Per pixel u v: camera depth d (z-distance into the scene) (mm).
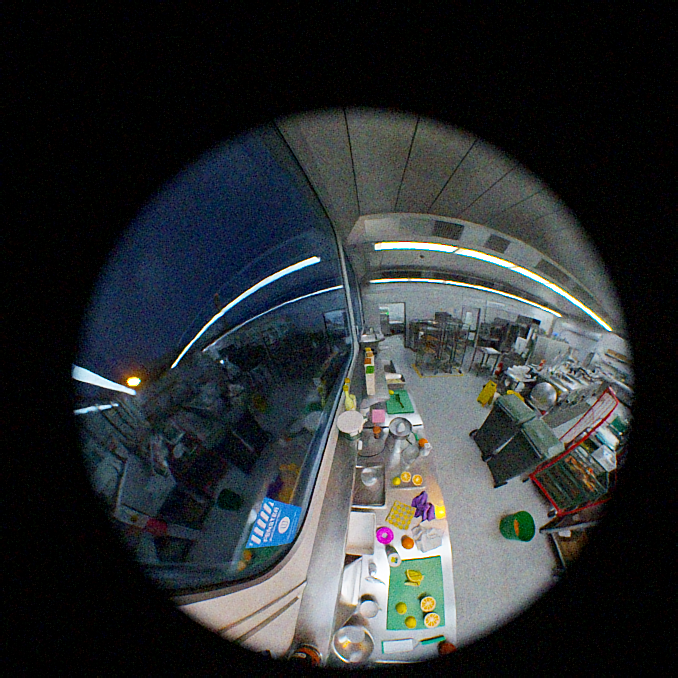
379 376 1234
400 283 3914
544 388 985
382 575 249
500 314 3424
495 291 2678
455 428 1792
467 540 508
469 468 1183
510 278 1470
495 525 473
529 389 1386
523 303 2519
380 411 1328
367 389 991
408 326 4987
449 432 1767
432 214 593
